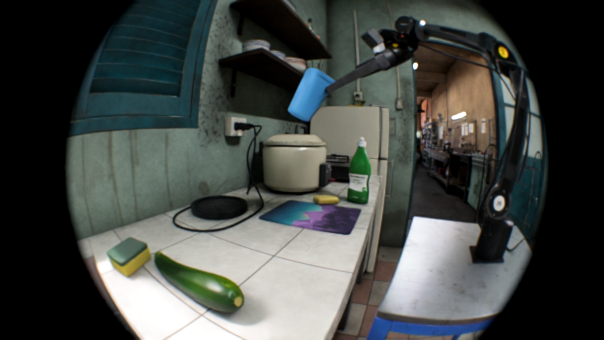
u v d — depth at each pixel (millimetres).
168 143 543
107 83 294
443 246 367
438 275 271
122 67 327
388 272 1486
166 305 190
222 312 213
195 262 322
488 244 262
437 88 6993
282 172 795
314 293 275
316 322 213
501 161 207
